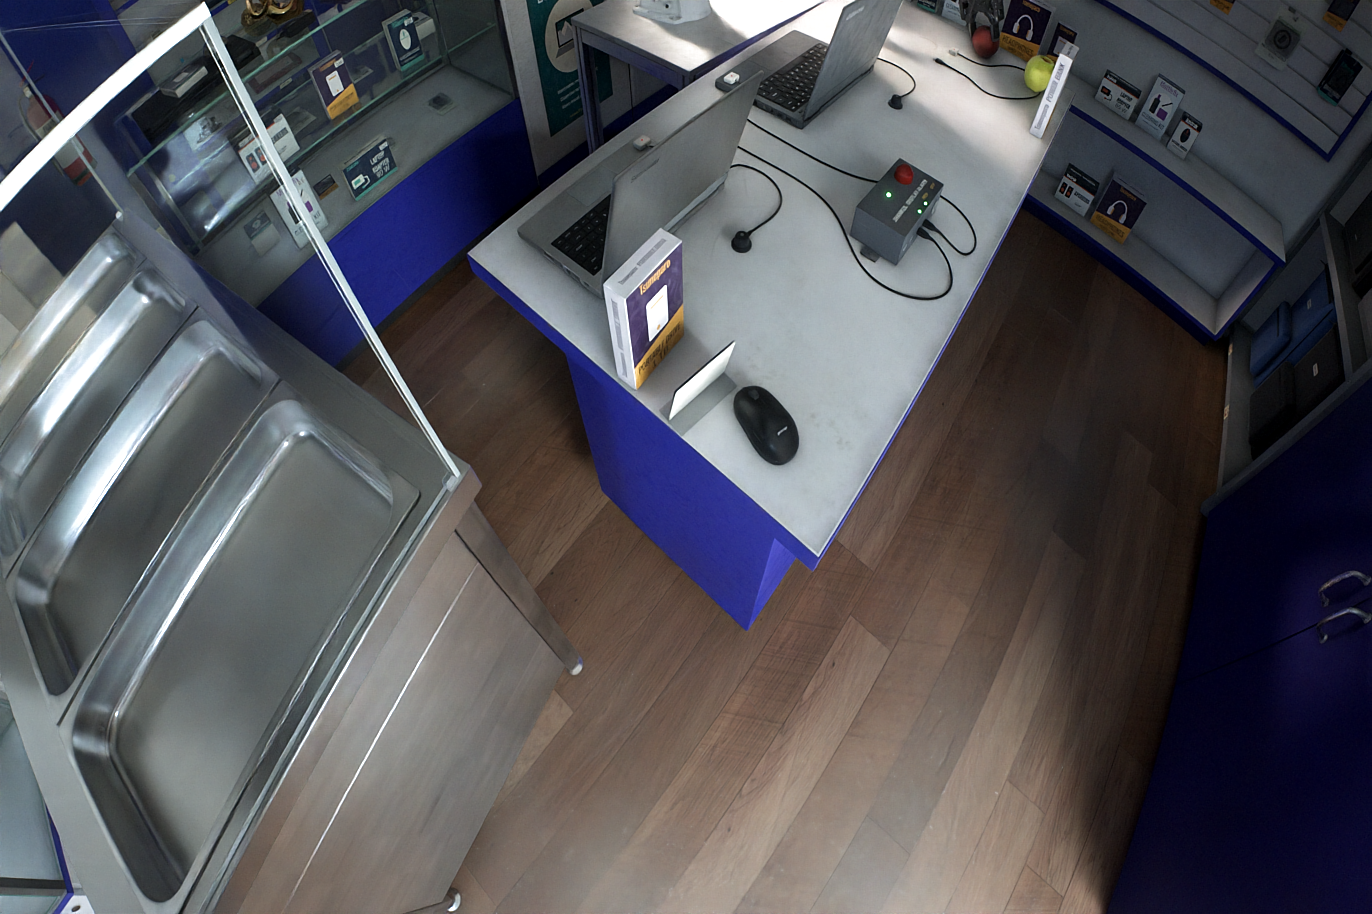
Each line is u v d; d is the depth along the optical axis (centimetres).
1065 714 122.4
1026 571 140.4
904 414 68.2
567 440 162.5
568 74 187.8
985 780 117.3
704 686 130.9
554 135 199.1
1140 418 162.4
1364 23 87.5
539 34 168.2
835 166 91.7
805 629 136.3
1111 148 182.5
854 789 118.8
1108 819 109.5
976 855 109.8
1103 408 164.4
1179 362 173.9
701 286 78.5
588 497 154.0
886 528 147.8
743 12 129.3
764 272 79.6
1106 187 186.1
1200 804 85.4
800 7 131.5
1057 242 202.2
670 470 102.1
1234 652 98.1
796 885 110.0
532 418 166.2
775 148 94.1
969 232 84.3
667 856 113.8
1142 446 157.3
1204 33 130.6
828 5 126.0
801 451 66.1
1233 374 159.1
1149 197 180.9
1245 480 127.0
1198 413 163.2
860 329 74.5
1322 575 78.4
